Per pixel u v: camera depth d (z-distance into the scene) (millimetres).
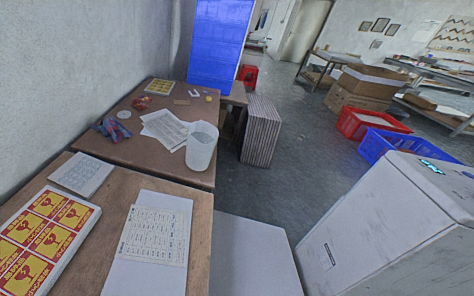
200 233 567
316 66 5593
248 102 1787
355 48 5629
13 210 565
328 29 5571
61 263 447
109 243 518
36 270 431
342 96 2954
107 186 672
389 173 500
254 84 3555
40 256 454
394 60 3882
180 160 825
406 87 4137
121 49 1144
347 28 5447
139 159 803
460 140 2747
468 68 4807
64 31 701
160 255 498
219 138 1938
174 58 2344
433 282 445
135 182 700
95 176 689
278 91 3710
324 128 2608
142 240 525
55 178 663
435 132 2886
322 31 5626
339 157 2073
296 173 1783
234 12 1412
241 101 1689
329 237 657
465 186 414
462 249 380
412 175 447
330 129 2603
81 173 693
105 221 567
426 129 2944
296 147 2147
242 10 1392
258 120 1563
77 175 684
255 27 10043
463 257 389
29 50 585
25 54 575
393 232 463
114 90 1160
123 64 1208
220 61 1607
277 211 1412
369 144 2158
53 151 766
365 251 522
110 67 1063
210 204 655
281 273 692
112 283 440
